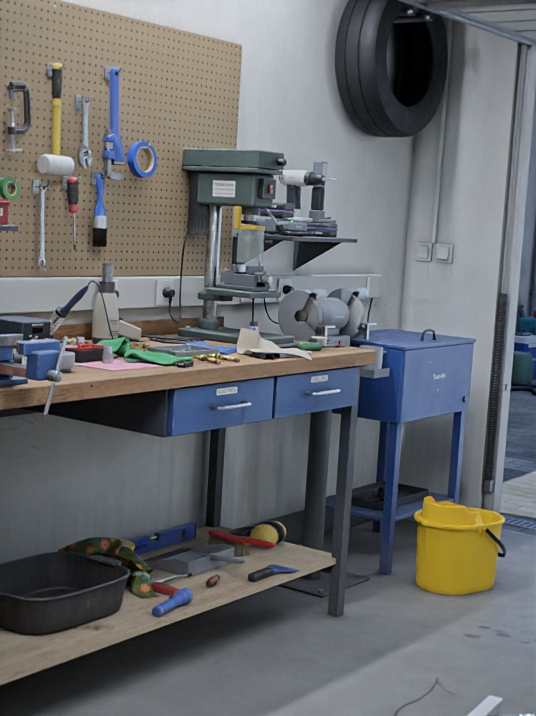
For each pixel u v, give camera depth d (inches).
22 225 139.19
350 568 184.03
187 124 160.39
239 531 167.36
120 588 132.91
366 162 199.03
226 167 155.88
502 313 204.26
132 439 160.30
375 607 166.14
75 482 152.53
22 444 144.47
